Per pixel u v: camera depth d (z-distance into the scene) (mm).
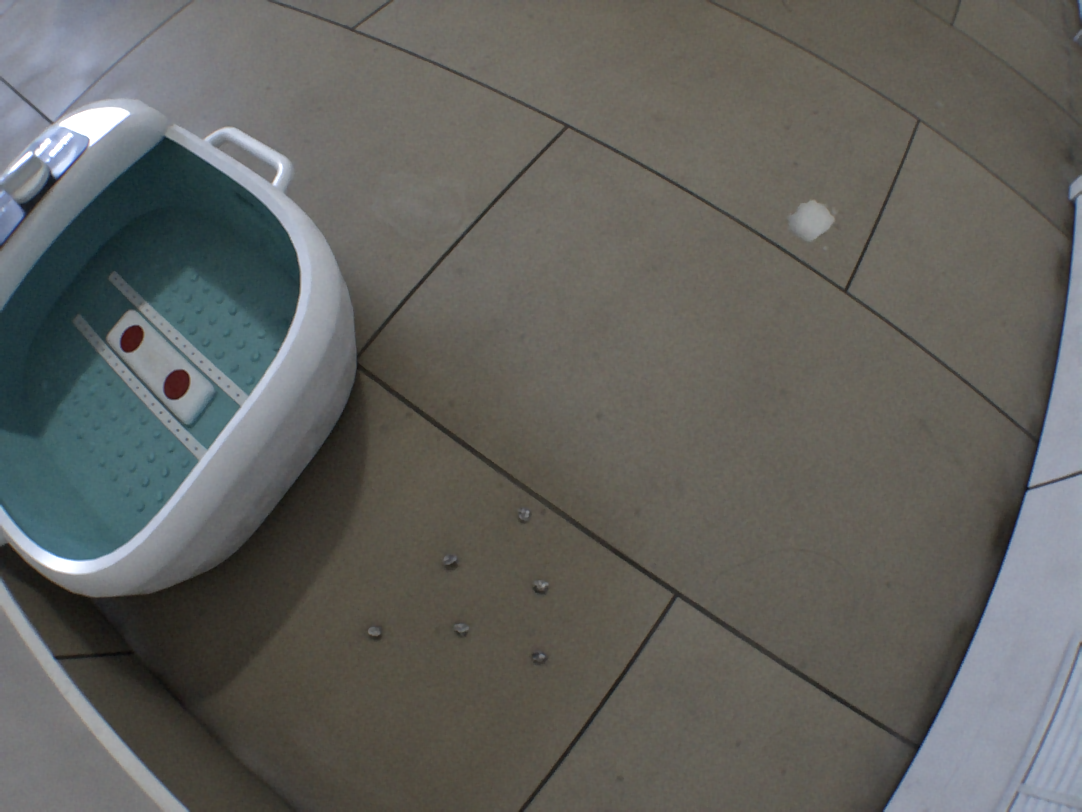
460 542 404
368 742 358
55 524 326
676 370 446
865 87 561
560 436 429
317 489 414
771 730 361
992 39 627
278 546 401
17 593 298
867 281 475
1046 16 687
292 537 403
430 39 567
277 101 540
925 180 518
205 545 309
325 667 374
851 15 610
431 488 416
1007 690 293
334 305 329
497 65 552
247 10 600
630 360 448
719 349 452
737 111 536
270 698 365
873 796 340
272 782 345
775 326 459
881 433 431
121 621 377
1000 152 543
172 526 277
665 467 422
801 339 456
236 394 408
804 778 348
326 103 536
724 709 367
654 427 431
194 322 429
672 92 542
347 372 381
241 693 365
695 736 361
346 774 350
